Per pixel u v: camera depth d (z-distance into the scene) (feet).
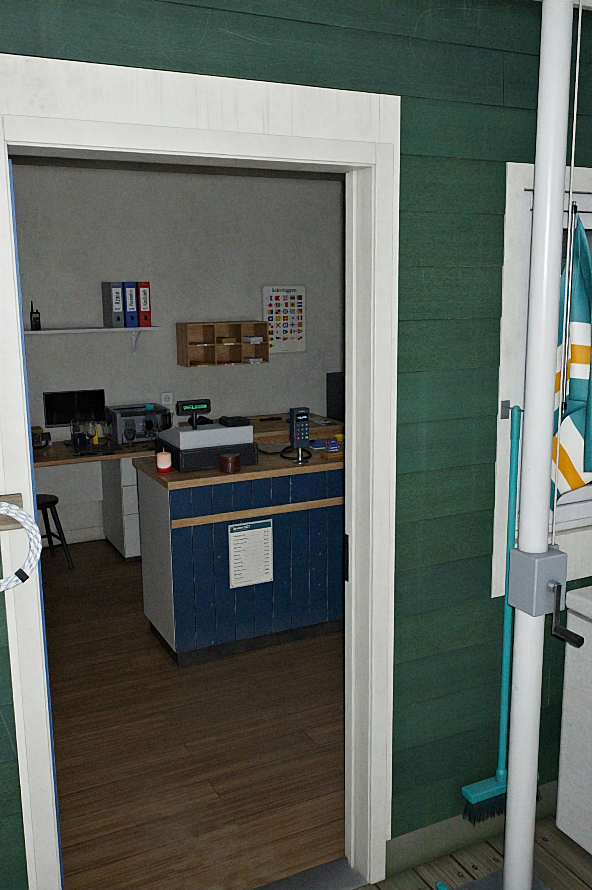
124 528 17.520
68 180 17.776
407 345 7.356
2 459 5.954
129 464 17.322
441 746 8.344
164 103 6.049
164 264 19.014
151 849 8.750
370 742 7.937
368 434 7.390
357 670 7.992
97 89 5.826
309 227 20.486
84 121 5.817
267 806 9.450
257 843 8.828
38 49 5.617
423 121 7.052
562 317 7.119
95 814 9.337
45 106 5.693
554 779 9.165
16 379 5.901
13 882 6.541
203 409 12.907
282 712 11.513
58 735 10.980
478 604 8.251
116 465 17.593
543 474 7.004
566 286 6.922
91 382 18.715
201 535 12.567
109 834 8.995
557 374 7.152
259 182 19.710
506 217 7.595
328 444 13.666
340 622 14.137
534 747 7.495
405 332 7.329
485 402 7.852
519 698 7.421
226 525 12.727
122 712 11.554
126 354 18.966
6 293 5.776
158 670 12.798
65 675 12.663
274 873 8.376
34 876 6.597
